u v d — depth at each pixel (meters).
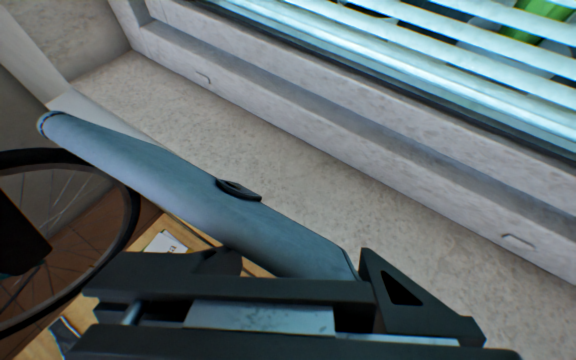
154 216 1.183
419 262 0.287
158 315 0.074
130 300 0.077
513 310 0.265
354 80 0.278
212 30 0.345
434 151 0.299
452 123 0.250
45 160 0.592
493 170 0.260
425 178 0.292
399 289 0.101
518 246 0.281
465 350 0.053
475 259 0.293
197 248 0.386
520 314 0.264
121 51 0.458
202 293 0.068
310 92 0.344
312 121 0.331
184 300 0.070
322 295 0.066
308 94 0.341
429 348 0.053
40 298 0.971
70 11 0.370
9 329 0.747
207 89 0.425
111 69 0.437
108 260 0.964
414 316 0.086
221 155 0.351
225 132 0.375
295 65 0.307
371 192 0.334
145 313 0.074
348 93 0.293
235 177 0.333
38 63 0.432
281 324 0.062
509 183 0.260
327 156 0.363
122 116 0.379
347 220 0.310
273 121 0.381
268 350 0.054
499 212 0.267
